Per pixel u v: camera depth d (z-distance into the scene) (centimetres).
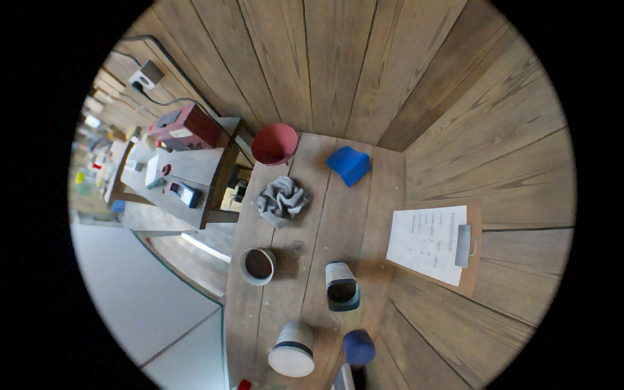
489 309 6.8
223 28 11.7
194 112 24.3
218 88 27.5
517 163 7.6
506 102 7.7
